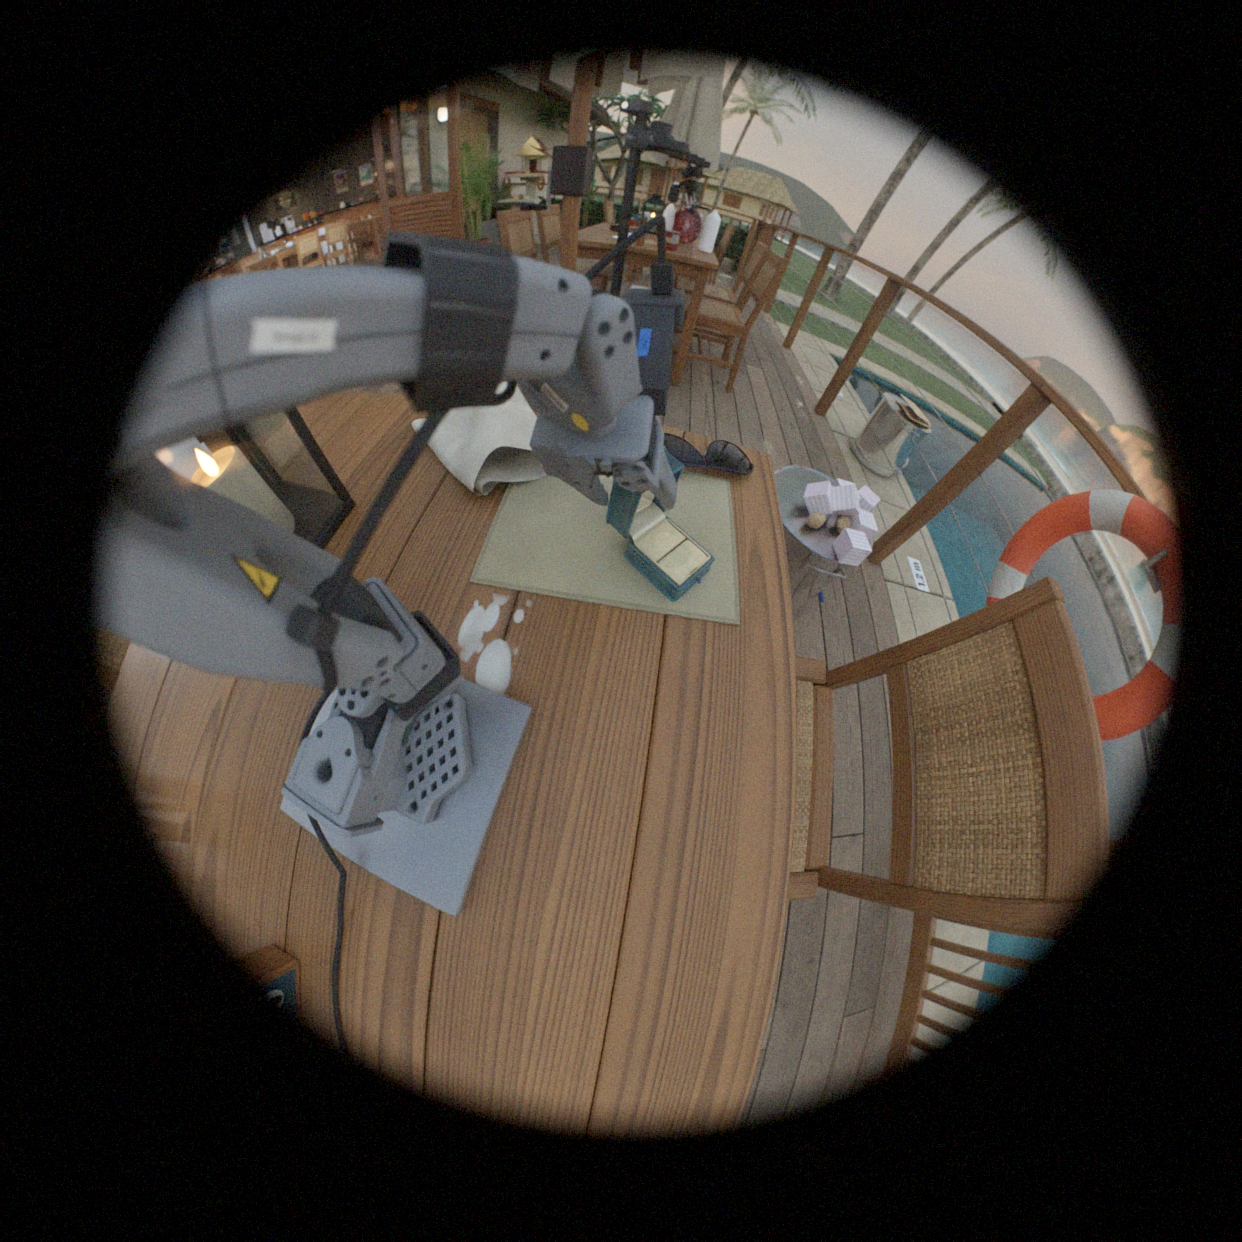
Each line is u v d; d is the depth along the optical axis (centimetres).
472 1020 11.7
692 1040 12.8
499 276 5.6
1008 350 62.2
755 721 25.4
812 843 45.8
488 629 25.6
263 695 19.0
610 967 15.5
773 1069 43.6
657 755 23.3
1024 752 23.8
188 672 17.3
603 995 14.3
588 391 12.2
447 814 17.8
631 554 29.3
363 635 9.3
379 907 14.5
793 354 260.2
